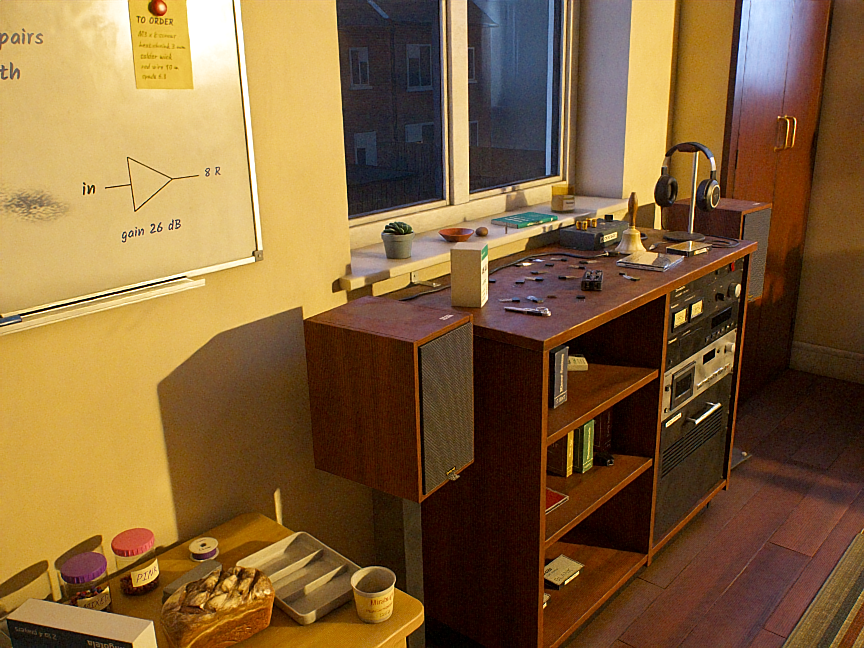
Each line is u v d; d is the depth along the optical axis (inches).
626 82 98.82
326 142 64.72
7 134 46.27
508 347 62.05
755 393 132.86
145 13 50.98
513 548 67.23
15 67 45.91
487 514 68.26
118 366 54.77
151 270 54.74
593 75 101.49
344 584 54.77
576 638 78.16
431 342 54.97
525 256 83.35
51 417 51.91
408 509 62.68
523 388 62.09
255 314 62.66
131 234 53.15
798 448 114.73
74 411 53.01
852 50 125.24
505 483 65.94
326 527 73.32
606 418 79.93
